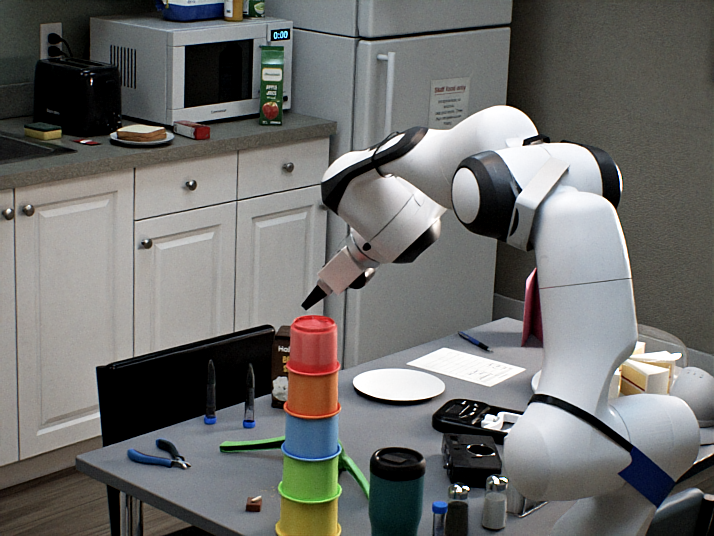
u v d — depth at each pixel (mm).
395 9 4820
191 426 2873
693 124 5190
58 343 4277
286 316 4931
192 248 4572
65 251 4228
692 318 5323
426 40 4960
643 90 5298
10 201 4057
